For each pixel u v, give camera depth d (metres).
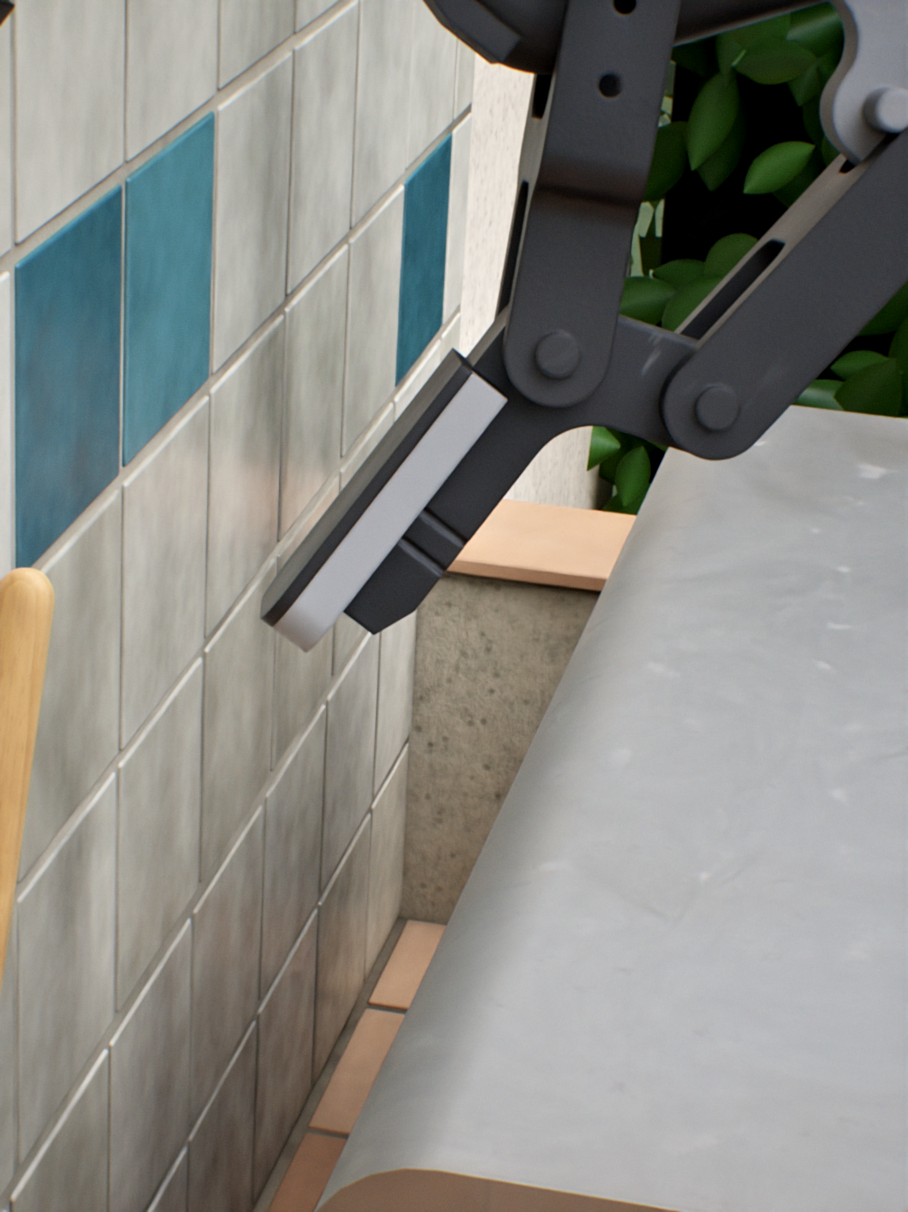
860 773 0.979
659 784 0.964
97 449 0.930
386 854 1.475
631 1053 0.812
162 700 1.045
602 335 0.341
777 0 0.339
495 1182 0.754
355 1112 1.366
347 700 1.337
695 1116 0.785
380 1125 0.787
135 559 0.984
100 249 0.907
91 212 0.894
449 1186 0.757
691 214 2.211
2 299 0.827
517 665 1.472
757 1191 0.754
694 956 0.862
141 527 0.986
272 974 1.263
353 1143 0.791
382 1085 0.815
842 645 1.075
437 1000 0.847
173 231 0.979
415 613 1.466
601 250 0.340
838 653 1.068
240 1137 1.245
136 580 0.989
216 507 1.076
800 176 2.118
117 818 1.009
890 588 1.127
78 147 0.874
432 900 1.530
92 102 0.881
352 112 1.201
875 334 2.154
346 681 1.330
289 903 1.277
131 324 0.947
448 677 1.482
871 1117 0.788
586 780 0.965
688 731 1.002
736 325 0.342
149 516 0.994
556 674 1.469
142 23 0.918
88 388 0.913
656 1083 0.799
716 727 1.006
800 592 1.119
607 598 1.134
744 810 0.950
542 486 1.993
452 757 1.498
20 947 0.920
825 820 0.946
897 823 0.947
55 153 0.855
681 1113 0.786
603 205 0.338
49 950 0.949
